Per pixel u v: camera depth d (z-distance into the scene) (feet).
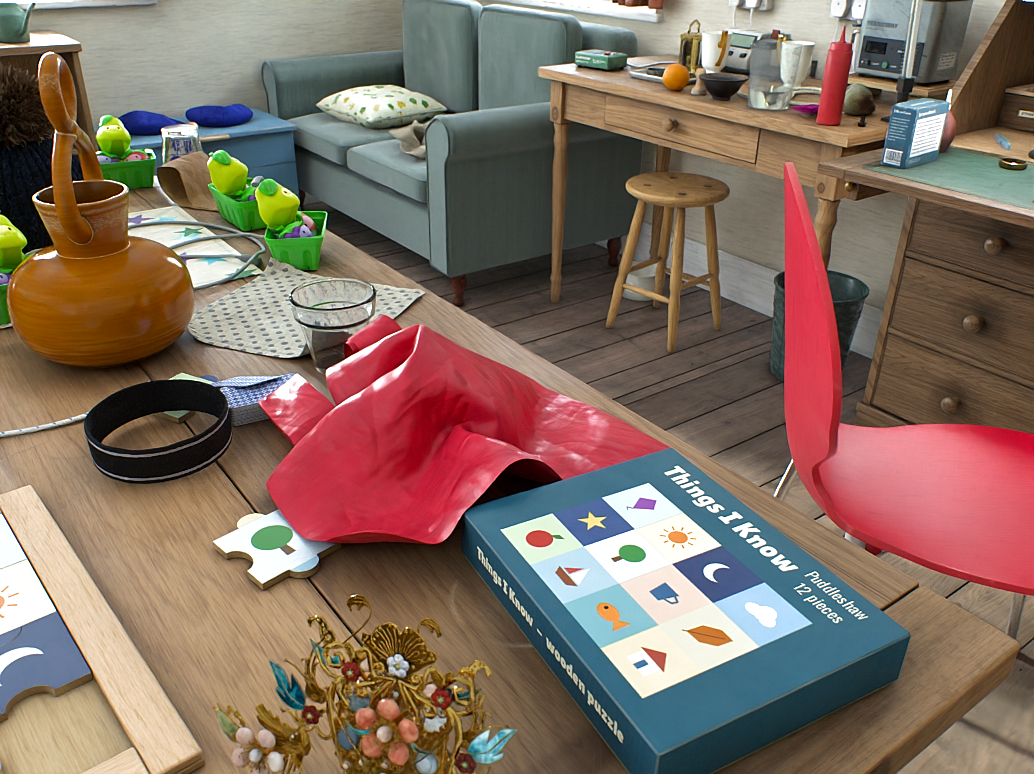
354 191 10.812
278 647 1.907
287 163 11.399
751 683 1.652
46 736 1.673
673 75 7.634
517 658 1.888
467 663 1.873
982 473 4.319
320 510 2.272
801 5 8.458
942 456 4.450
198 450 2.456
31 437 2.643
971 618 2.015
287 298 3.599
